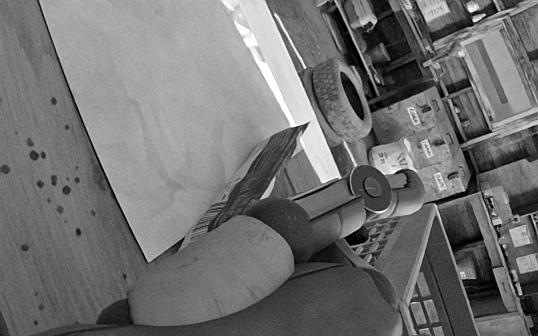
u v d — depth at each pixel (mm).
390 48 4220
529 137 3584
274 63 507
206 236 85
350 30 3794
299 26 3165
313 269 85
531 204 3553
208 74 361
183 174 281
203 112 332
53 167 196
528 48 3475
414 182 121
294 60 2742
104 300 189
